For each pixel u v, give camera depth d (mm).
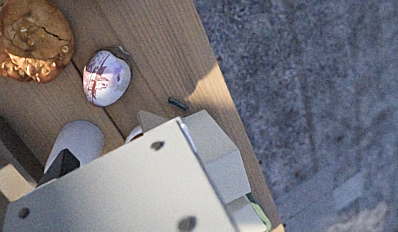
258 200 442
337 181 1894
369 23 1421
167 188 93
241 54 1247
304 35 1310
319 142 1663
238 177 239
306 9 1272
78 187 107
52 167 150
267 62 1319
